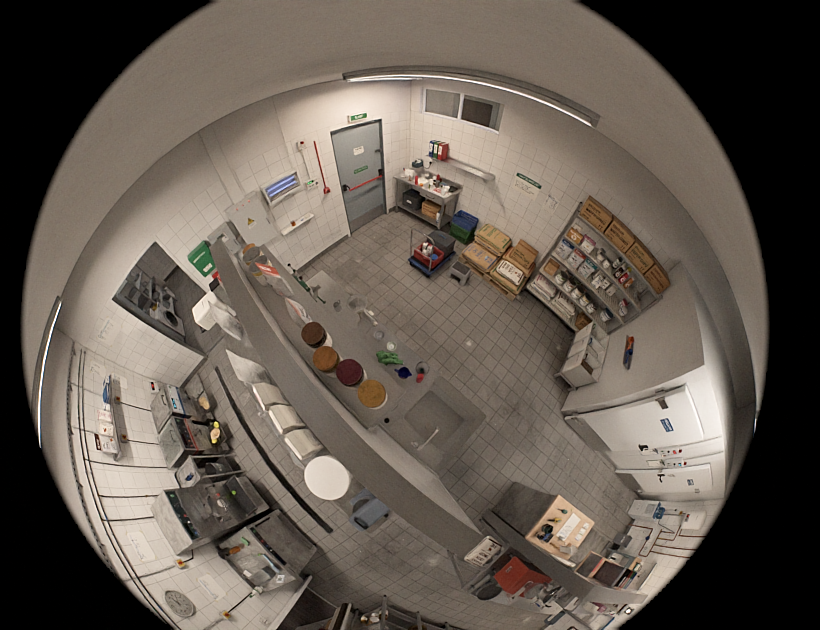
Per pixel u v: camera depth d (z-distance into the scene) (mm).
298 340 1187
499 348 2922
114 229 655
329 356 953
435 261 3238
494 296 3308
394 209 4305
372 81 1658
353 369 926
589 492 1770
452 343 2972
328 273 3548
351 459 654
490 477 2156
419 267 3373
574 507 1132
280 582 815
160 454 1250
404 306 3237
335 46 139
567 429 2319
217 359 2874
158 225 1170
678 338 784
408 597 1303
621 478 1661
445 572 1521
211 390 2636
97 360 802
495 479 2137
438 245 3269
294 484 2132
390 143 2859
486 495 2048
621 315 1972
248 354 1127
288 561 1116
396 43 154
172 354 2161
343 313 2173
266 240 2498
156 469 1027
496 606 993
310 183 2473
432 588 1380
